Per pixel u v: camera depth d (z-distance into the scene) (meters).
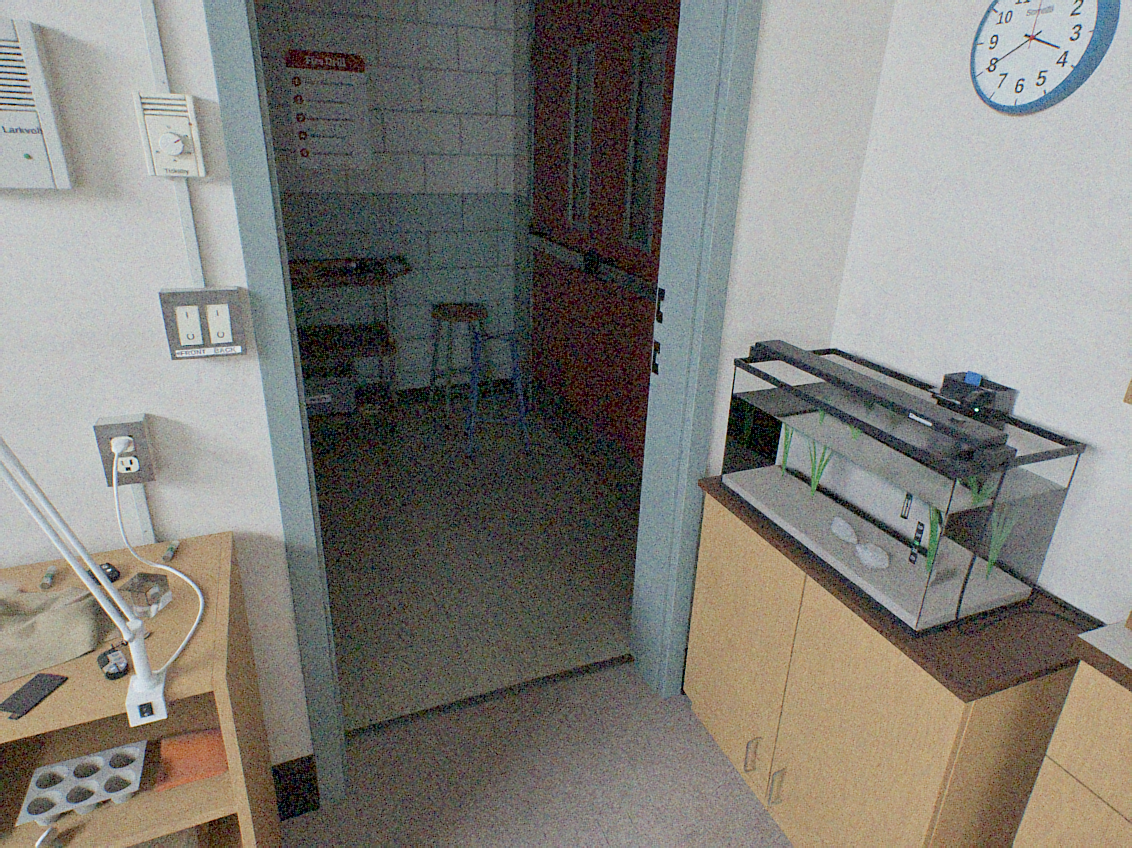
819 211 1.688
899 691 1.279
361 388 4.011
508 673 2.177
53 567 1.254
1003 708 1.205
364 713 2.016
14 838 1.086
